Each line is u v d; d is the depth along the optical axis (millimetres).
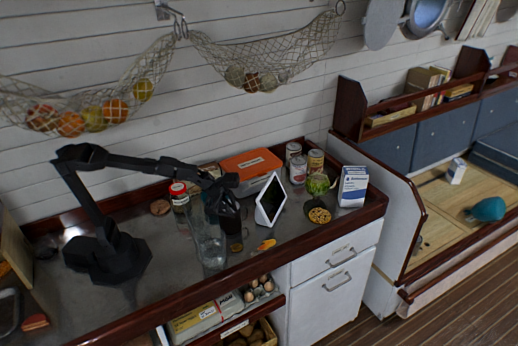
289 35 1358
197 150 1423
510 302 1980
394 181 1465
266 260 1100
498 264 2206
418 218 1410
